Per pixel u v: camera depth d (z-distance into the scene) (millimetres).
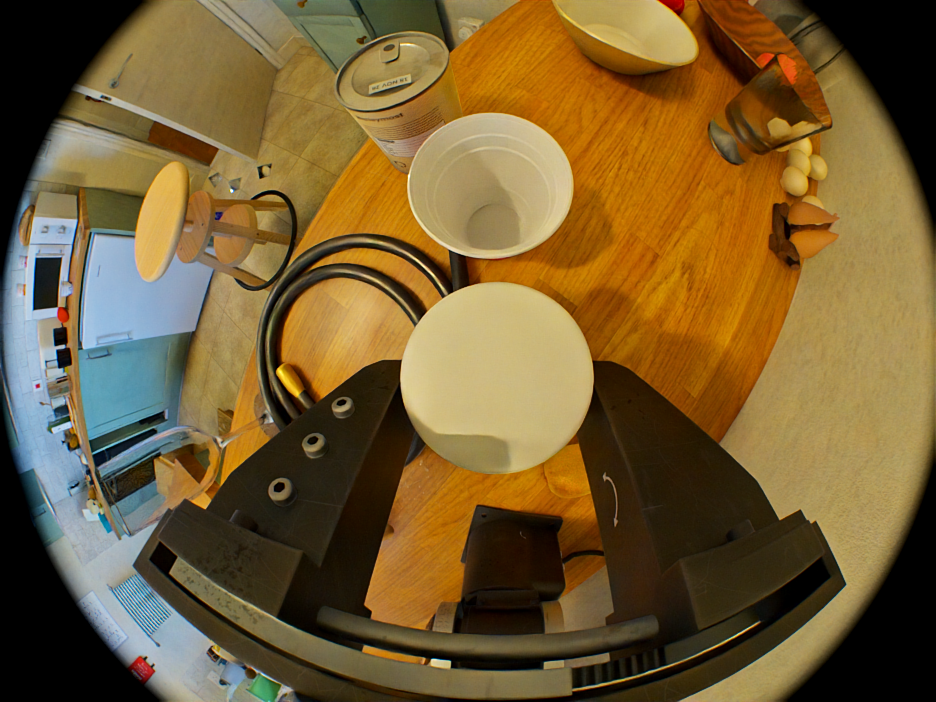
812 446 124
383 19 480
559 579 193
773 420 184
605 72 202
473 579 195
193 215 583
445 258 243
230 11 423
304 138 1114
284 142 1123
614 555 52
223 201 726
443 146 138
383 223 243
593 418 81
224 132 842
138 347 866
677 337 233
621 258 229
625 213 224
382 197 240
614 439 64
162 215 433
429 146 132
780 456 155
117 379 756
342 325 258
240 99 862
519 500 265
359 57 125
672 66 143
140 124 1021
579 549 269
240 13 488
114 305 624
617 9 153
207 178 1186
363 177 239
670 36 145
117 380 757
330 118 1091
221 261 791
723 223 212
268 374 260
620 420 68
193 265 1045
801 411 153
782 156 183
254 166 1152
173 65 360
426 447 266
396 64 125
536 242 130
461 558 276
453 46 786
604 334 239
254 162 1135
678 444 58
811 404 144
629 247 227
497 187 203
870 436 65
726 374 231
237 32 588
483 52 210
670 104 199
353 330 258
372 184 239
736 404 233
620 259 230
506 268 240
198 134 694
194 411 1398
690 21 161
